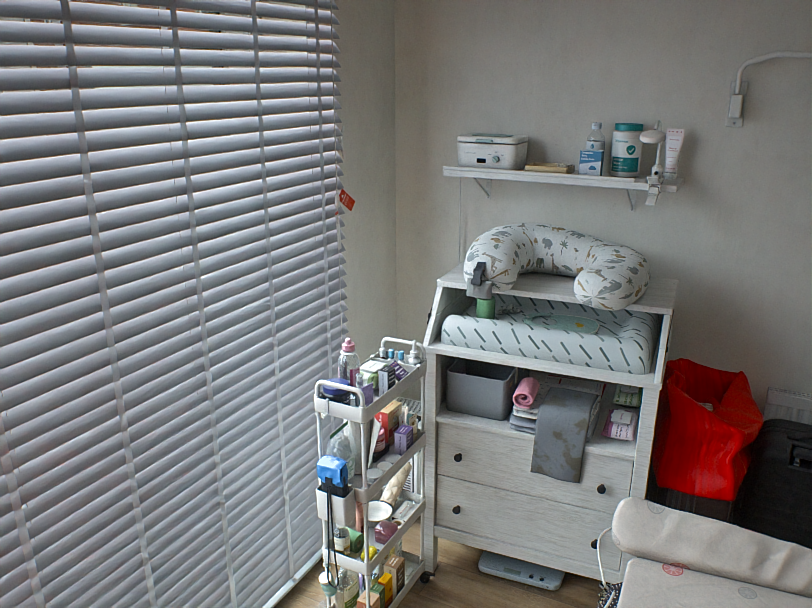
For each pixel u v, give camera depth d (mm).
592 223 2418
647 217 2323
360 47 2372
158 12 1528
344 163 2392
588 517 2155
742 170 2142
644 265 2037
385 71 2545
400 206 2763
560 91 2339
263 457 2124
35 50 1289
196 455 1863
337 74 2189
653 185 2095
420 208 2723
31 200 1315
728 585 1412
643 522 1546
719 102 2118
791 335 2210
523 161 2380
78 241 1443
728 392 2266
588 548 2188
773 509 2077
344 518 1903
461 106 2522
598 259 2096
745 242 2198
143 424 1675
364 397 1833
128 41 1458
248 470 2061
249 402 2018
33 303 1359
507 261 2050
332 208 2284
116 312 1553
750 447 2210
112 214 1510
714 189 2197
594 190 2382
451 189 2637
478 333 2150
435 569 2484
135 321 1611
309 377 2286
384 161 2638
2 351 1320
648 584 1422
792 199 2098
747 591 1393
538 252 2237
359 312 2638
